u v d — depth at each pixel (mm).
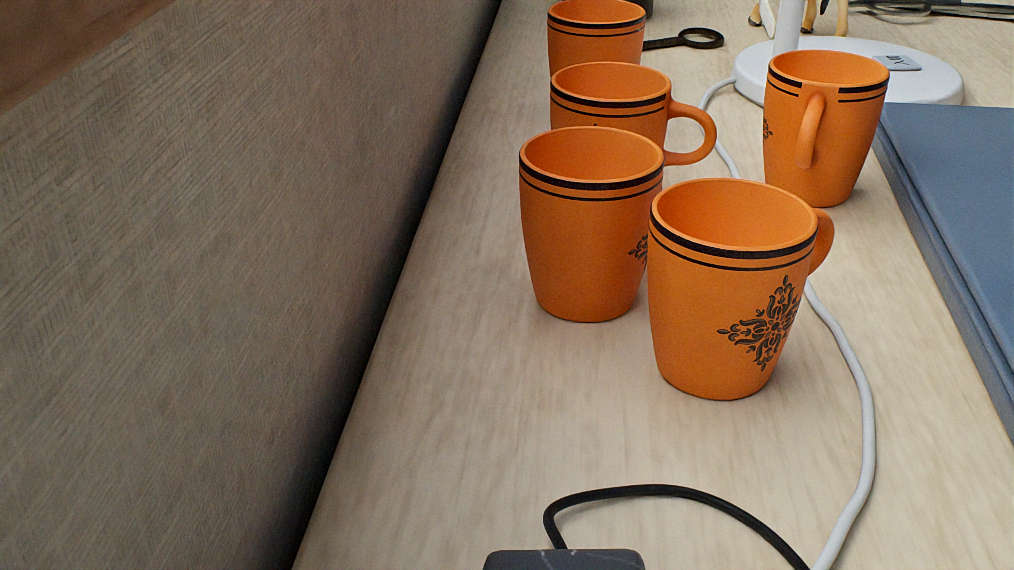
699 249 326
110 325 198
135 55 204
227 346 264
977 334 379
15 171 163
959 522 309
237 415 275
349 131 389
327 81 353
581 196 371
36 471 173
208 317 250
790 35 640
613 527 308
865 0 829
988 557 296
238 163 267
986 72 699
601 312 406
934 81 633
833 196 501
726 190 372
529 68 708
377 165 444
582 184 368
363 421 354
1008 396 345
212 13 244
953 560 295
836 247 469
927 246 448
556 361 387
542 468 332
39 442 174
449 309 421
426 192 584
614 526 308
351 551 299
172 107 223
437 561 295
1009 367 352
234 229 266
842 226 488
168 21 219
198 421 246
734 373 353
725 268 325
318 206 348
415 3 520
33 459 172
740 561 295
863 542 302
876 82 468
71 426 184
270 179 294
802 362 386
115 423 202
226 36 254
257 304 287
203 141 242
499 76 692
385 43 449
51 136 173
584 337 402
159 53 215
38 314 171
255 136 279
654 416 356
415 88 531
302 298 334
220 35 249
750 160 561
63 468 182
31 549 173
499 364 385
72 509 186
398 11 475
